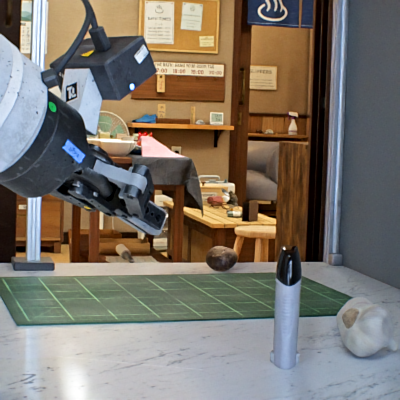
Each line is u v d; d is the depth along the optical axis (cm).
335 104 157.8
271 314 117.5
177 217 484.1
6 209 223.0
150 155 490.8
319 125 243.7
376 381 89.8
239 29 710.8
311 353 99.9
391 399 84.1
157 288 131.9
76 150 69.6
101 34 73.3
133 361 94.4
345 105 158.3
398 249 138.9
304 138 869.8
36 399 80.7
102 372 90.0
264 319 115.7
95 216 473.9
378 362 96.8
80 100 73.0
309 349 101.6
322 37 241.7
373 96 147.6
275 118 892.1
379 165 145.4
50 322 108.8
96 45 74.2
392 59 141.2
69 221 694.2
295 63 892.7
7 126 64.2
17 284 130.9
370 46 148.7
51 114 68.0
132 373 90.1
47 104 68.0
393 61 140.8
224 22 708.4
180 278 140.3
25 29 673.5
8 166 67.0
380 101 145.2
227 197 521.1
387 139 142.8
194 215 509.2
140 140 501.7
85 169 70.5
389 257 141.8
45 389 83.7
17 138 65.0
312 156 248.9
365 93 150.5
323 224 241.5
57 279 135.9
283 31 887.0
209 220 487.3
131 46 73.4
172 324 111.3
